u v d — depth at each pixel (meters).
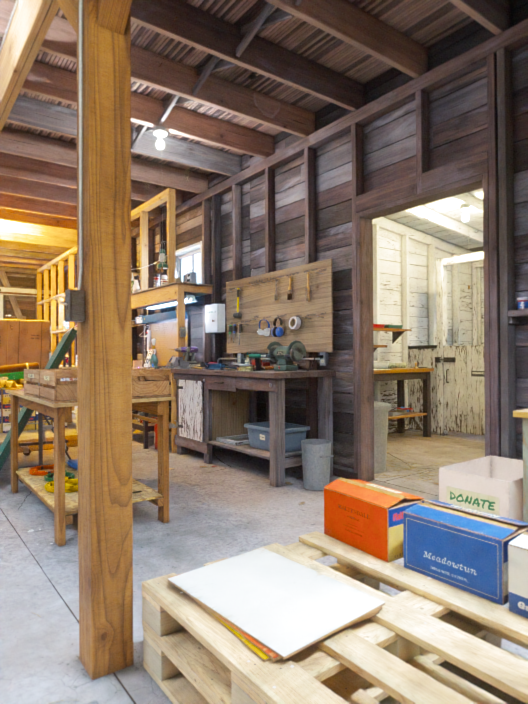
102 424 1.612
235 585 1.566
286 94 4.271
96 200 1.606
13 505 3.463
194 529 2.969
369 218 4.084
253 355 4.550
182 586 1.561
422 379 6.608
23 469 3.819
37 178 5.628
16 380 7.840
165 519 3.082
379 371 5.635
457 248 7.605
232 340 5.523
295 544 2.024
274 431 3.923
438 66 3.437
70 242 9.132
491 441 3.141
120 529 1.644
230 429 4.979
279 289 4.847
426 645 1.292
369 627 1.402
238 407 5.038
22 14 2.634
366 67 3.873
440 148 3.542
